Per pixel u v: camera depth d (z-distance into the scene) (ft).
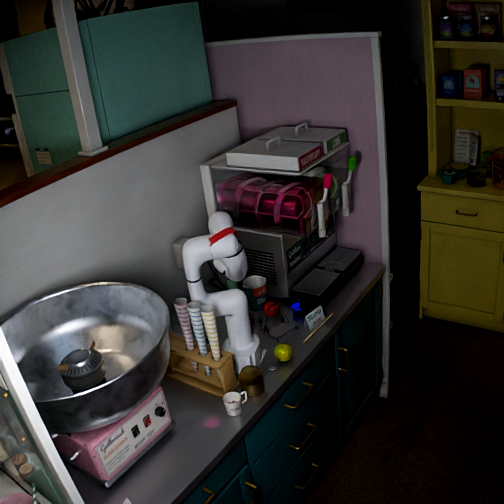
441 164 9.813
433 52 8.599
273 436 5.789
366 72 6.485
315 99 7.092
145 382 4.172
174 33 7.075
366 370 7.941
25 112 7.165
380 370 8.441
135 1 13.413
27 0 14.650
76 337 5.347
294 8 10.961
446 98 8.891
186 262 5.375
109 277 6.358
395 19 9.888
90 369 4.521
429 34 8.469
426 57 8.692
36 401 3.702
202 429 5.143
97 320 5.416
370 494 7.054
